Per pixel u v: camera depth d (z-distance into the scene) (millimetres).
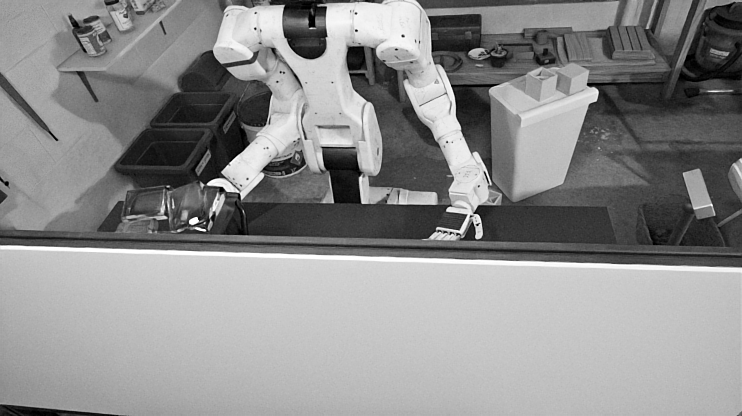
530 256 543
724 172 2476
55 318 780
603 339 626
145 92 2652
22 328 825
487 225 1411
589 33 3263
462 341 674
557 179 2480
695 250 525
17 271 684
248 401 947
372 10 1132
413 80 1365
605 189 2479
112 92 2411
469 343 676
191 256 603
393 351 721
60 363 922
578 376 707
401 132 3018
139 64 2598
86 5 2232
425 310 627
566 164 2419
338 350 741
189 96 2857
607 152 2681
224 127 2709
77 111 2202
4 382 1044
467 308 612
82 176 2242
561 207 1431
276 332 722
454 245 566
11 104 1887
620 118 2886
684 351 623
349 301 634
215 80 2897
